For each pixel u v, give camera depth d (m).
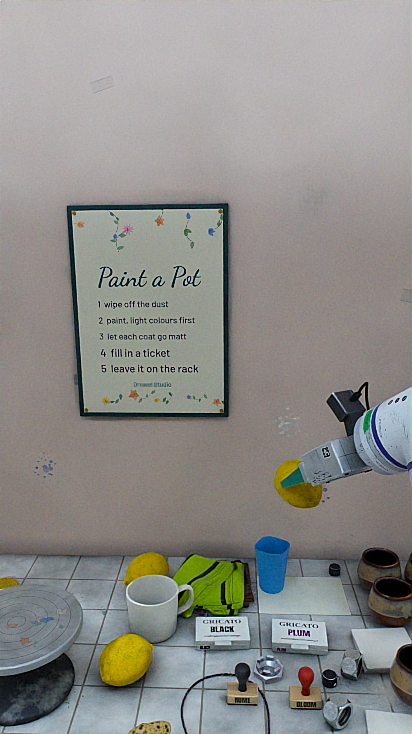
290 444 1.303
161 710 0.954
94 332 1.255
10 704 0.945
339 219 1.184
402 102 1.127
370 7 1.091
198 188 1.183
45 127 1.170
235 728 0.919
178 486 1.341
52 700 0.958
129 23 1.118
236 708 0.956
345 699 0.918
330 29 1.103
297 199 1.179
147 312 1.239
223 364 1.258
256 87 1.134
